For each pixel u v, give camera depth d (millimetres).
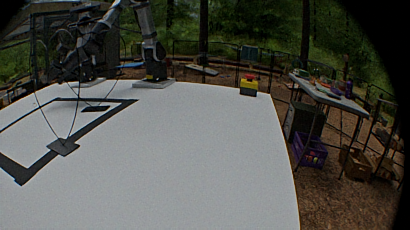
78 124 492
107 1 19072
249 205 264
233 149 390
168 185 299
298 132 1897
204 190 291
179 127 468
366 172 1395
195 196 281
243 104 635
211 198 277
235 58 8203
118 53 5024
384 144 1213
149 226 234
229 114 549
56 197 262
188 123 488
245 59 3482
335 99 1206
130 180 307
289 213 247
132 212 252
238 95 728
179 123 488
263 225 233
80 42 516
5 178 285
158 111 557
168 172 326
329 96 1228
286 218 240
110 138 422
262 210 255
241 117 534
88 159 352
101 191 282
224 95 716
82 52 537
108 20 532
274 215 246
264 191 288
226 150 386
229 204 267
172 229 232
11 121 563
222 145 402
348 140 2259
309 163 1680
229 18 9486
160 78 820
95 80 933
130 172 323
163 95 695
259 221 239
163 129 459
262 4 7893
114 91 768
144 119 508
